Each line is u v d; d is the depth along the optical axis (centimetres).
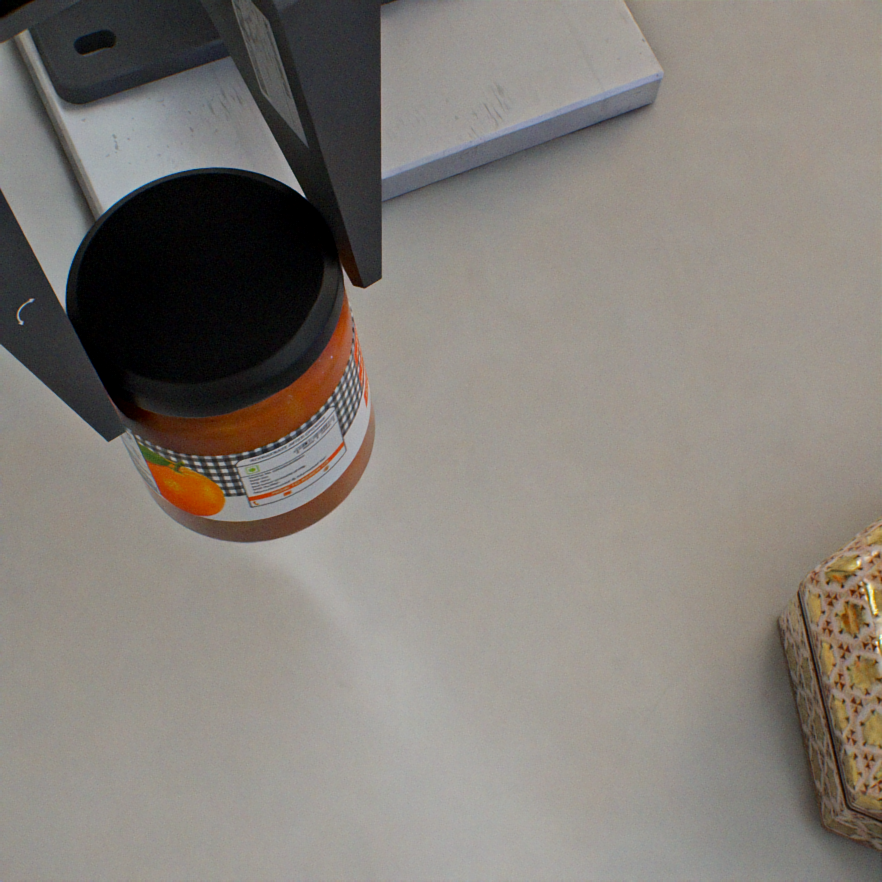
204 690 58.9
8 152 65.6
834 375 64.9
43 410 62.0
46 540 60.4
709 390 64.3
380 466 62.3
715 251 66.4
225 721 58.6
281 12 40.0
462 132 65.3
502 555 61.4
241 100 65.0
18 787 57.3
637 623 60.9
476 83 66.1
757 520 62.7
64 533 60.5
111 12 64.7
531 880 57.5
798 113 68.9
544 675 60.0
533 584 61.2
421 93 65.7
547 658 60.2
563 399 63.8
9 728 58.0
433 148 64.9
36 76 65.1
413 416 63.1
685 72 69.1
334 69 41.8
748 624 61.2
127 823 57.2
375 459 62.4
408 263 65.2
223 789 57.8
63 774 57.6
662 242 66.4
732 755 59.5
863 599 56.0
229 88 65.2
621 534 62.1
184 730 58.4
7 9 40.1
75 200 65.1
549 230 66.2
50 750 57.8
